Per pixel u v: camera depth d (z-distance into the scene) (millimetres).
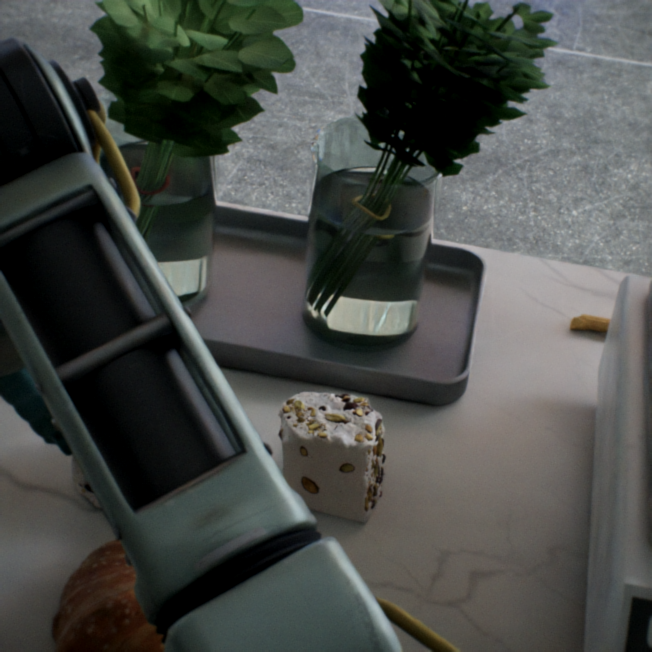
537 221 2745
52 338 523
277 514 484
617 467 714
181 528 481
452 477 823
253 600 466
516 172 2884
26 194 532
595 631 676
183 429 504
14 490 785
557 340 936
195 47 789
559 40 3388
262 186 2759
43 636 707
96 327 516
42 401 705
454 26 785
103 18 797
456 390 865
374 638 464
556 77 3234
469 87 790
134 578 679
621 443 726
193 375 550
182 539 478
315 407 780
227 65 772
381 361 898
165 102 809
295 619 463
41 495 783
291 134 2927
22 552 749
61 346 520
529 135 3010
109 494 488
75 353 516
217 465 497
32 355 506
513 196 2810
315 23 3347
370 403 869
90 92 571
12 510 773
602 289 987
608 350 845
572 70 3269
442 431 855
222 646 458
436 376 891
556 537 792
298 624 463
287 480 783
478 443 849
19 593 727
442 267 982
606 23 3487
